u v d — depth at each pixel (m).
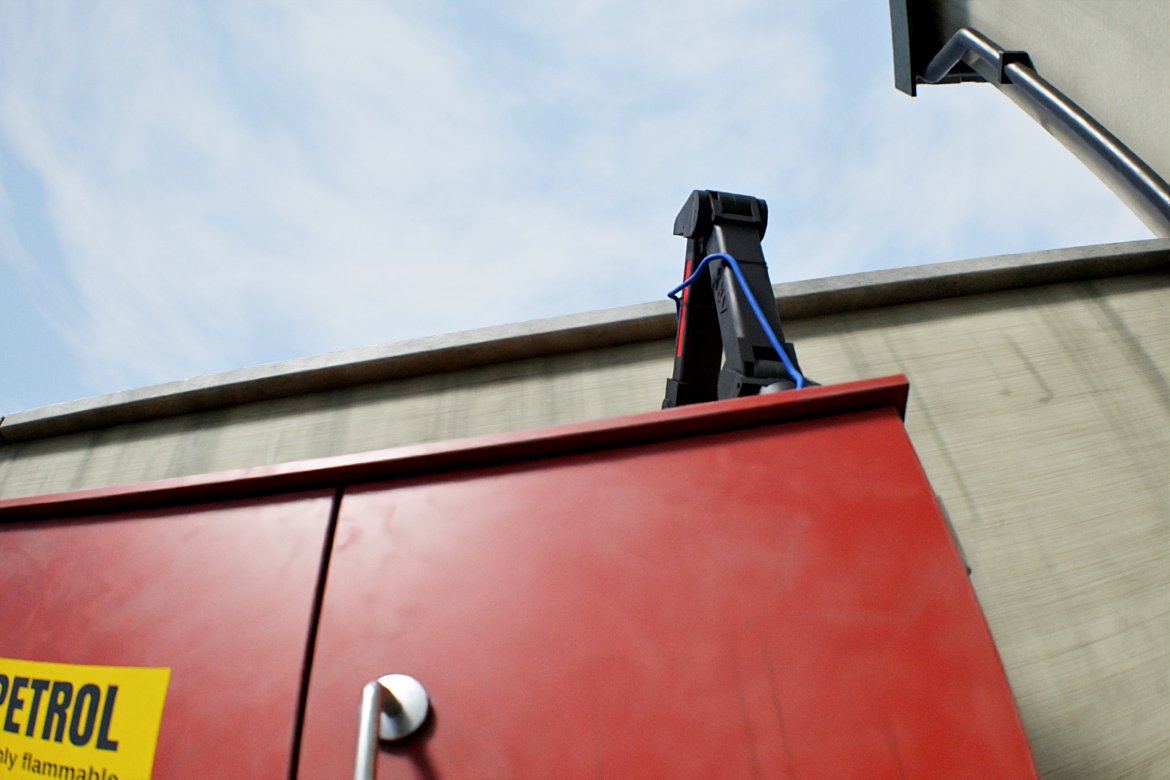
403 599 0.562
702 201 0.922
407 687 0.499
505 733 0.474
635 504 0.601
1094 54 1.631
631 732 0.465
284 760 0.469
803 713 0.457
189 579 0.596
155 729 0.488
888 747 0.430
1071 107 1.729
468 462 0.656
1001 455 1.185
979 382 1.311
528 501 0.617
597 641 0.517
